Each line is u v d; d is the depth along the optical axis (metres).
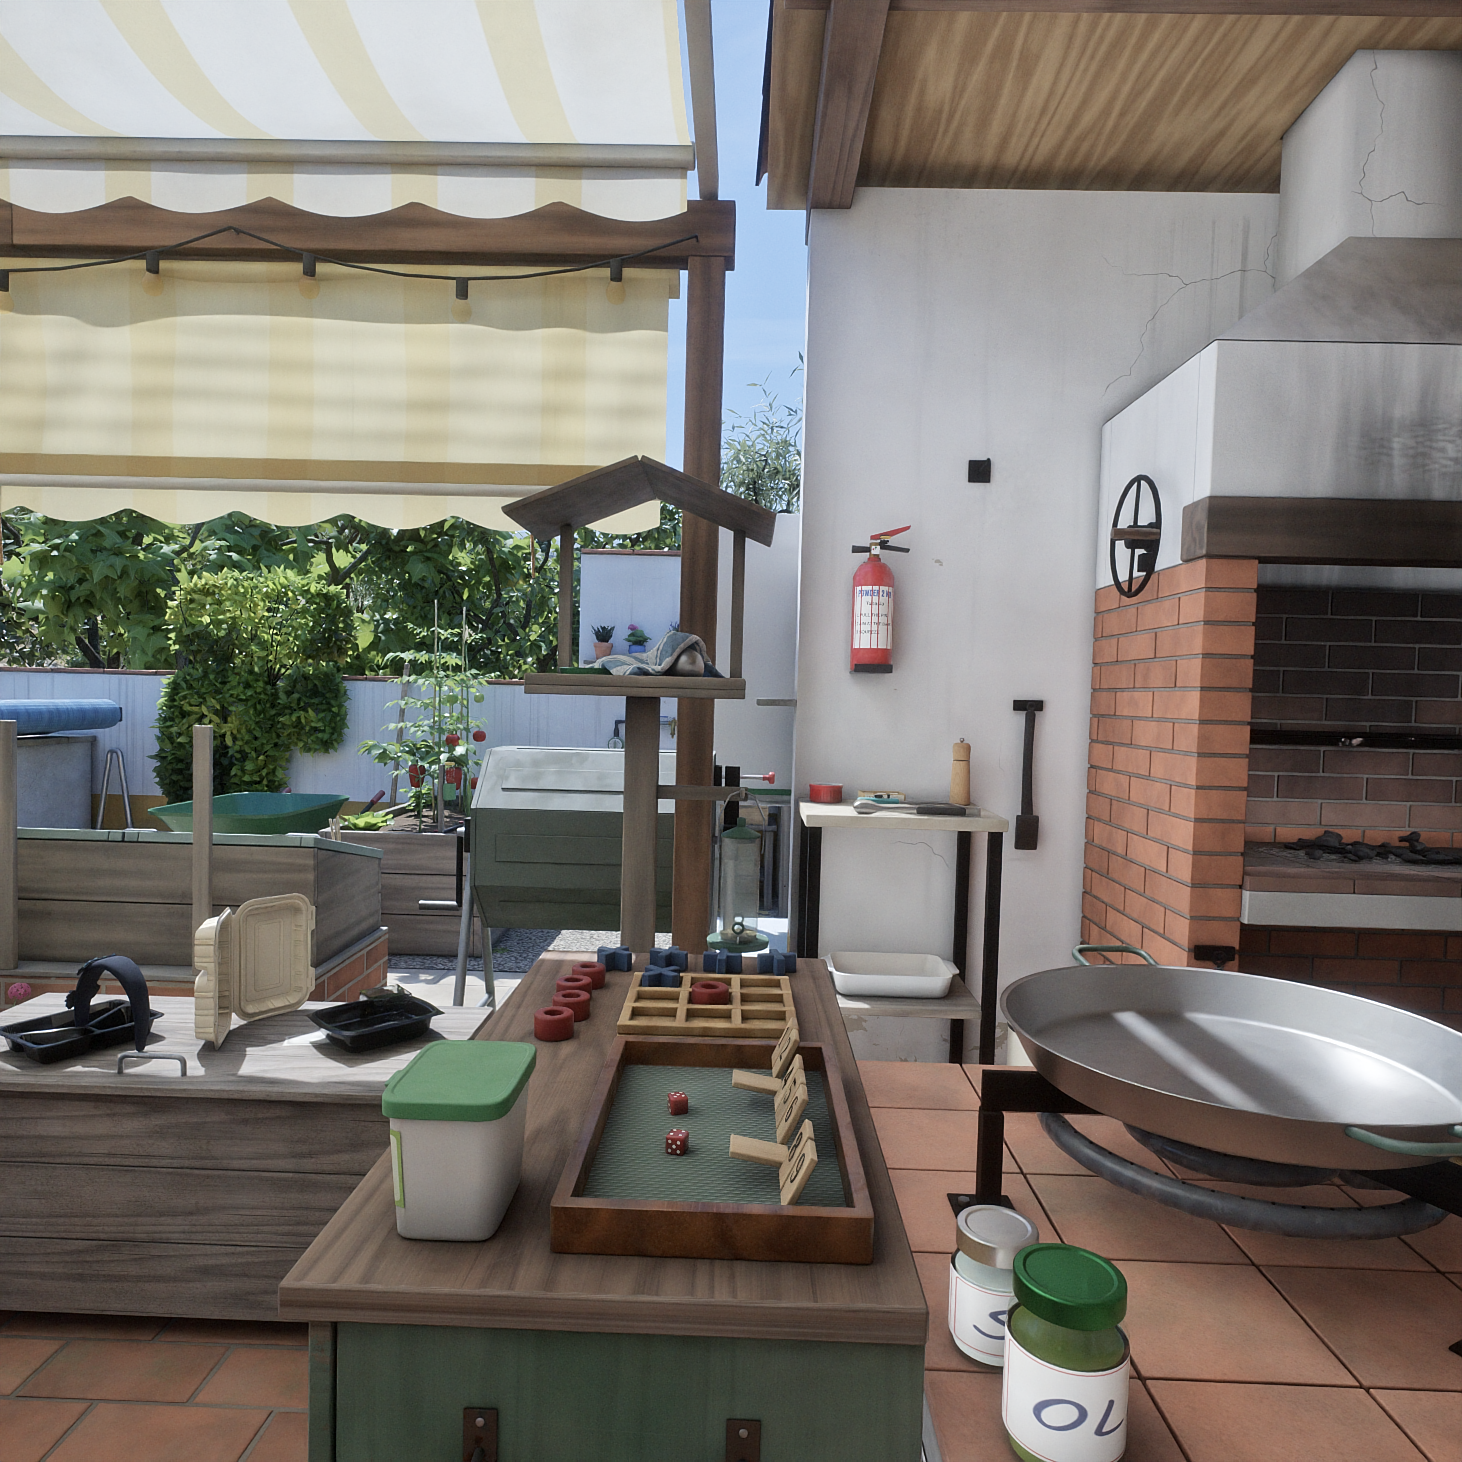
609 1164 0.771
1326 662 2.541
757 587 2.893
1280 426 1.996
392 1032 1.826
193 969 2.356
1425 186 2.196
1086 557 2.649
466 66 1.696
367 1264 0.644
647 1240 0.660
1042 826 2.682
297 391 2.161
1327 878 2.022
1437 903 2.011
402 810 4.988
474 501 2.154
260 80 1.731
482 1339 0.629
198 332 2.151
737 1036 1.055
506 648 7.317
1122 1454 0.613
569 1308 0.616
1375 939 2.564
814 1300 0.618
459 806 5.146
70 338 2.158
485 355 2.136
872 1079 1.249
